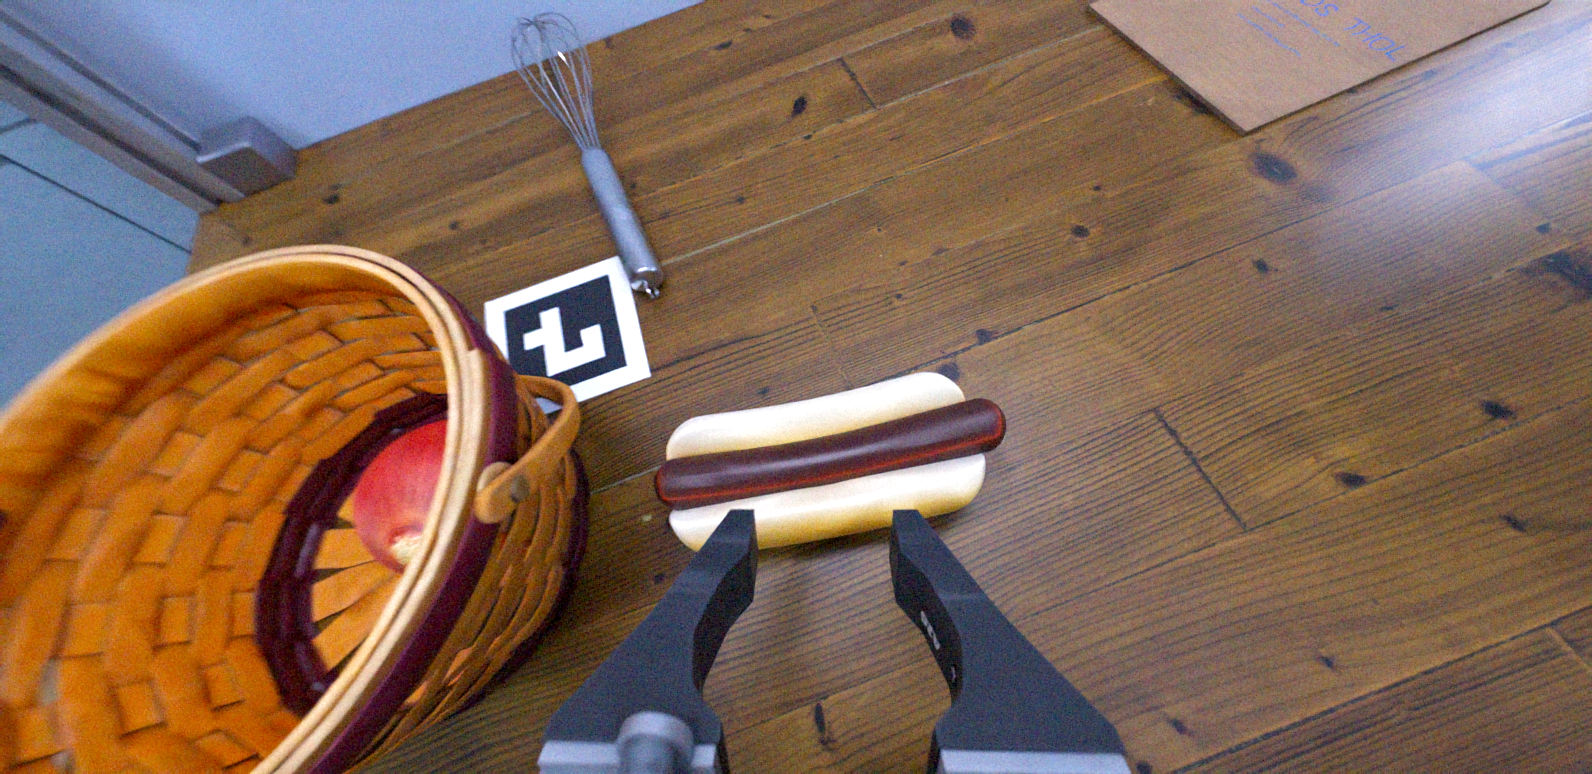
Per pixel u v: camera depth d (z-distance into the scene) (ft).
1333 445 0.744
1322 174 0.930
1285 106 0.990
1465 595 0.651
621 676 0.433
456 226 1.191
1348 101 0.988
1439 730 0.602
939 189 1.038
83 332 2.337
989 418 0.665
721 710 0.713
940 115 1.123
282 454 0.844
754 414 0.742
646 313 1.012
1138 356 0.838
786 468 0.711
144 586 0.706
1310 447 0.747
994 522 0.764
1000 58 1.170
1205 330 0.841
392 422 0.942
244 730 0.667
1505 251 0.826
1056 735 0.385
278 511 0.854
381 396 0.897
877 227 1.021
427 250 1.171
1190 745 0.628
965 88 1.146
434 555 0.464
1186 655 0.666
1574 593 0.637
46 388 0.625
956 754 0.378
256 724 0.681
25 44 1.000
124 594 0.687
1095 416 0.808
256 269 0.662
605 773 0.378
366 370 0.853
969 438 0.670
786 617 0.750
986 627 0.465
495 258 1.131
